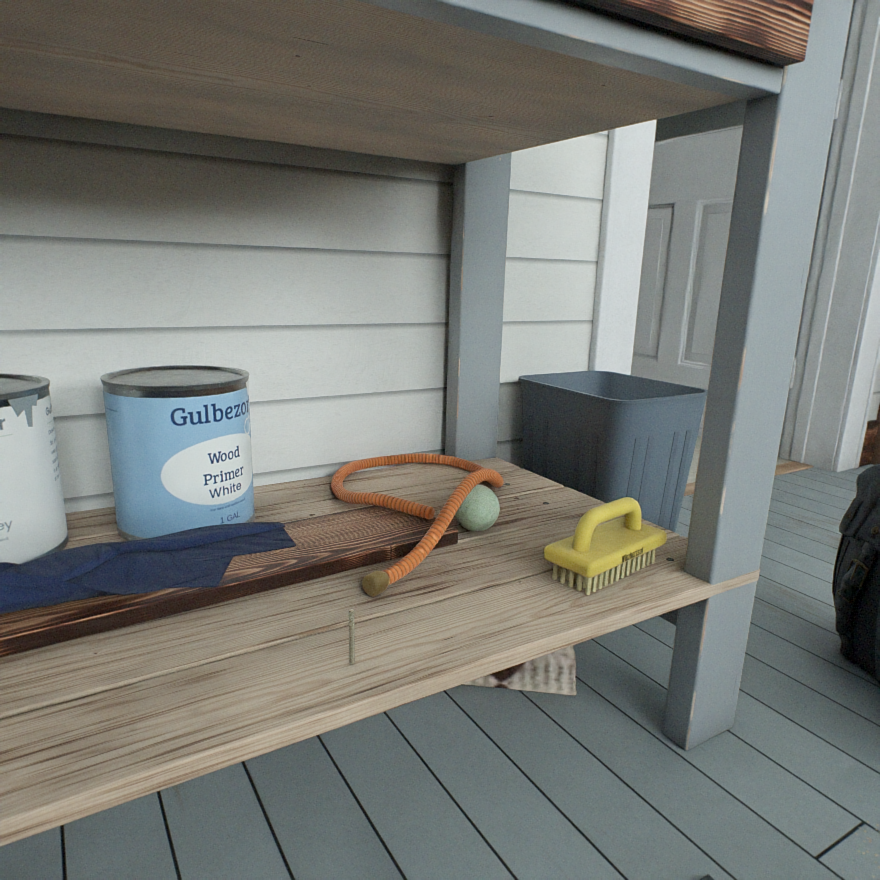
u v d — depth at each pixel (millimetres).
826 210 1871
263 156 921
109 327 872
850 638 950
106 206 838
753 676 923
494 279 1098
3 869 599
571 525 874
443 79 583
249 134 848
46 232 811
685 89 593
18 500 686
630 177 1258
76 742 453
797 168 627
